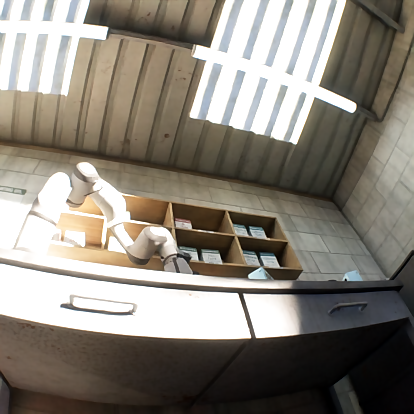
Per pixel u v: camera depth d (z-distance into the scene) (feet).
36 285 1.984
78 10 5.927
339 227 8.705
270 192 9.130
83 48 6.457
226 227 6.163
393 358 3.532
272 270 5.290
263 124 8.436
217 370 2.548
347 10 6.821
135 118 7.801
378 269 7.456
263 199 8.637
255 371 2.728
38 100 6.961
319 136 8.930
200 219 6.357
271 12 6.791
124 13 6.194
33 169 6.570
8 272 1.964
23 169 6.442
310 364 2.945
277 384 3.167
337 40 7.331
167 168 8.480
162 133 8.079
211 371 2.543
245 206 8.029
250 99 7.983
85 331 1.864
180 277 2.475
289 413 3.596
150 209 6.017
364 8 6.776
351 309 2.760
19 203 5.498
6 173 6.115
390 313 2.844
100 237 5.249
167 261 4.169
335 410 3.563
